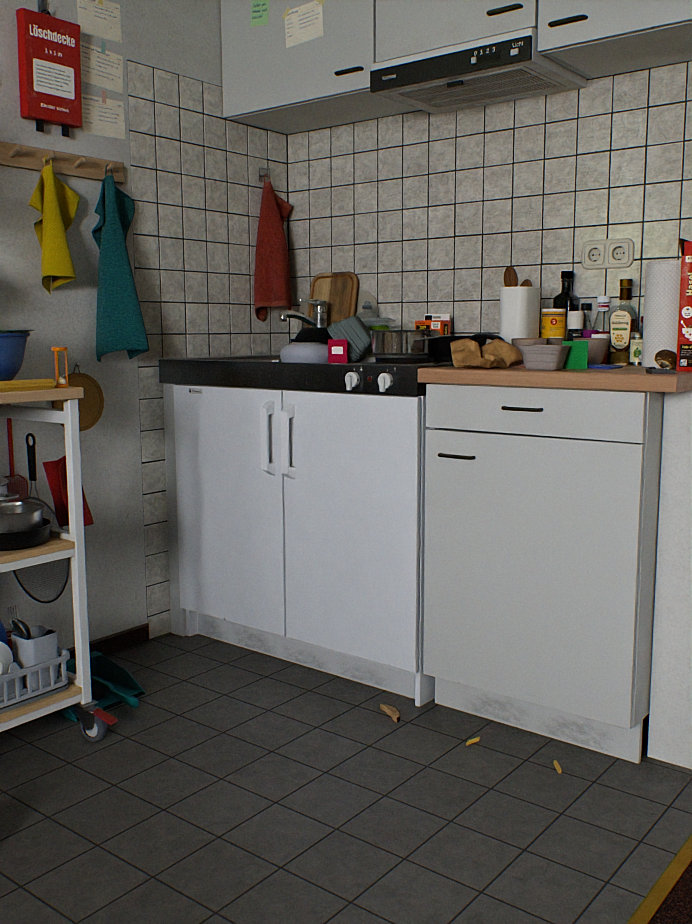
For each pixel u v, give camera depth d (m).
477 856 1.697
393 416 2.285
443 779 1.988
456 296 2.838
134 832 1.782
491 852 1.710
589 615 2.024
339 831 1.783
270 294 3.101
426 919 1.516
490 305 2.767
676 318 2.138
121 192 2.633
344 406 2.381
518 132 2.644
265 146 3.111
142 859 1.691
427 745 2.151
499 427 2.112
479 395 2.136
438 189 2.834
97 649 2.723
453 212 2.810
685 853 1.701
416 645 2.330
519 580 2.125
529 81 2.435
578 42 2.180
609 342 2.501
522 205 2.662
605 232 2.516
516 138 2.650
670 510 1.993
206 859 1.691
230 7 2.862
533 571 2.099
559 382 1.987
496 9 2.278
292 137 3.176
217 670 2.630
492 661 2.198
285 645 2.703
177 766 2.052
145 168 2.720
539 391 2.038
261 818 1.832
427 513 2.267
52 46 2.395
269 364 2.526
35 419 2.154
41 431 2.515
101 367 2.655
